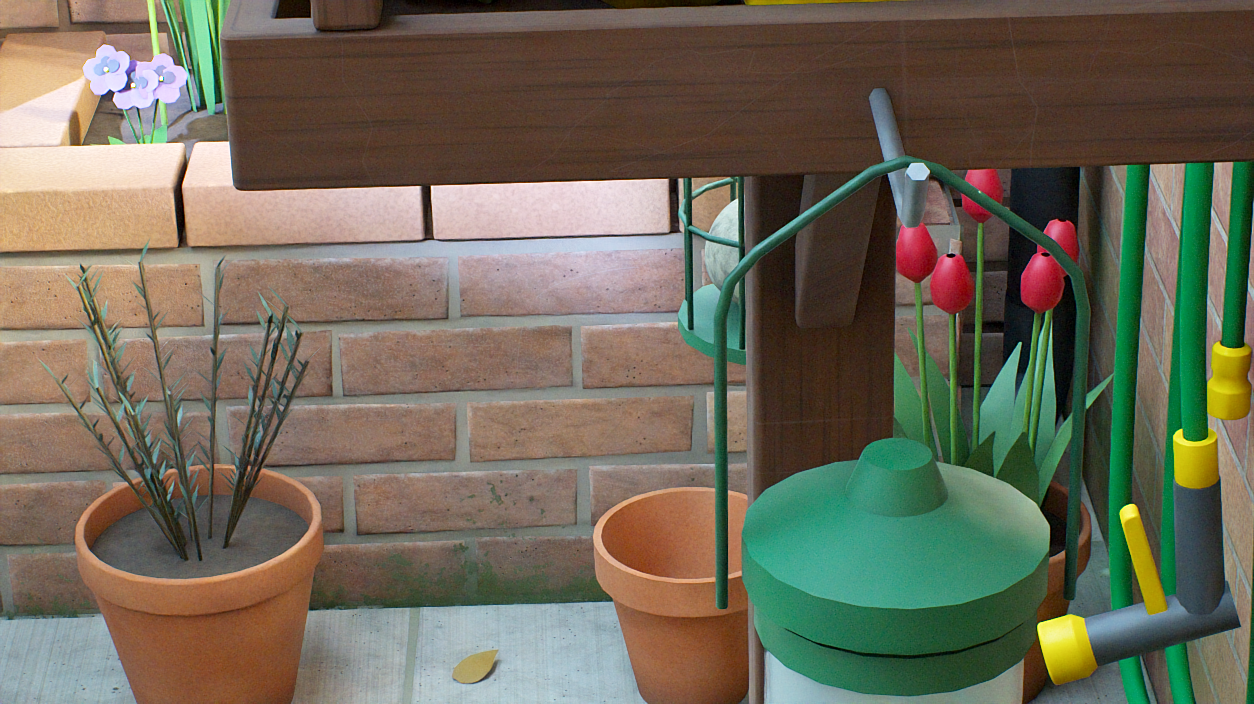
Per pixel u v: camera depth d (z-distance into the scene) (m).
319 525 2.667
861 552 0.677
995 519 0.690
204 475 2.770
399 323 2.775
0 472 2.833
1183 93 0.710
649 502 2.757
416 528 2.867
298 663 2.737
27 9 3.093
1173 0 0.705
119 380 2.558
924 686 0.677
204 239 2.728
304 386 2.798
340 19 0.698
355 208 2.717
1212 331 2.419
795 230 0.662
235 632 2.622
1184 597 2.004
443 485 2.847
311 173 0.715
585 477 2.849
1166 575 2.298
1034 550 0.685
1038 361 2.688
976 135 0.714
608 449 2.835
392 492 2.849
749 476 0.967
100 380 2.795
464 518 2.863
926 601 0.666
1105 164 0.718
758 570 0.685
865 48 0.703
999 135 0.714
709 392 2.812
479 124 0.710
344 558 2.880
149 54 3.119
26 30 3.106
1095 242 2.989
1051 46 0.704
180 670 2.641
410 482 2.845
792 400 0.926
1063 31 0.702
